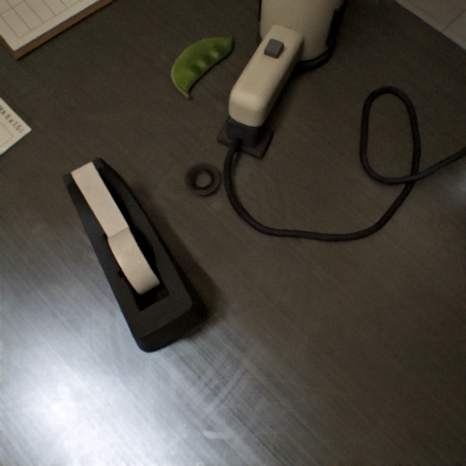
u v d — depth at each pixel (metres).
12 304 0.381
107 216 0.352
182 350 0.369
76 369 0.364
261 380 0.362
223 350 0.369
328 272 0.390
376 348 0.369
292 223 0.404
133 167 0.421
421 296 0.383
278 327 0.375
